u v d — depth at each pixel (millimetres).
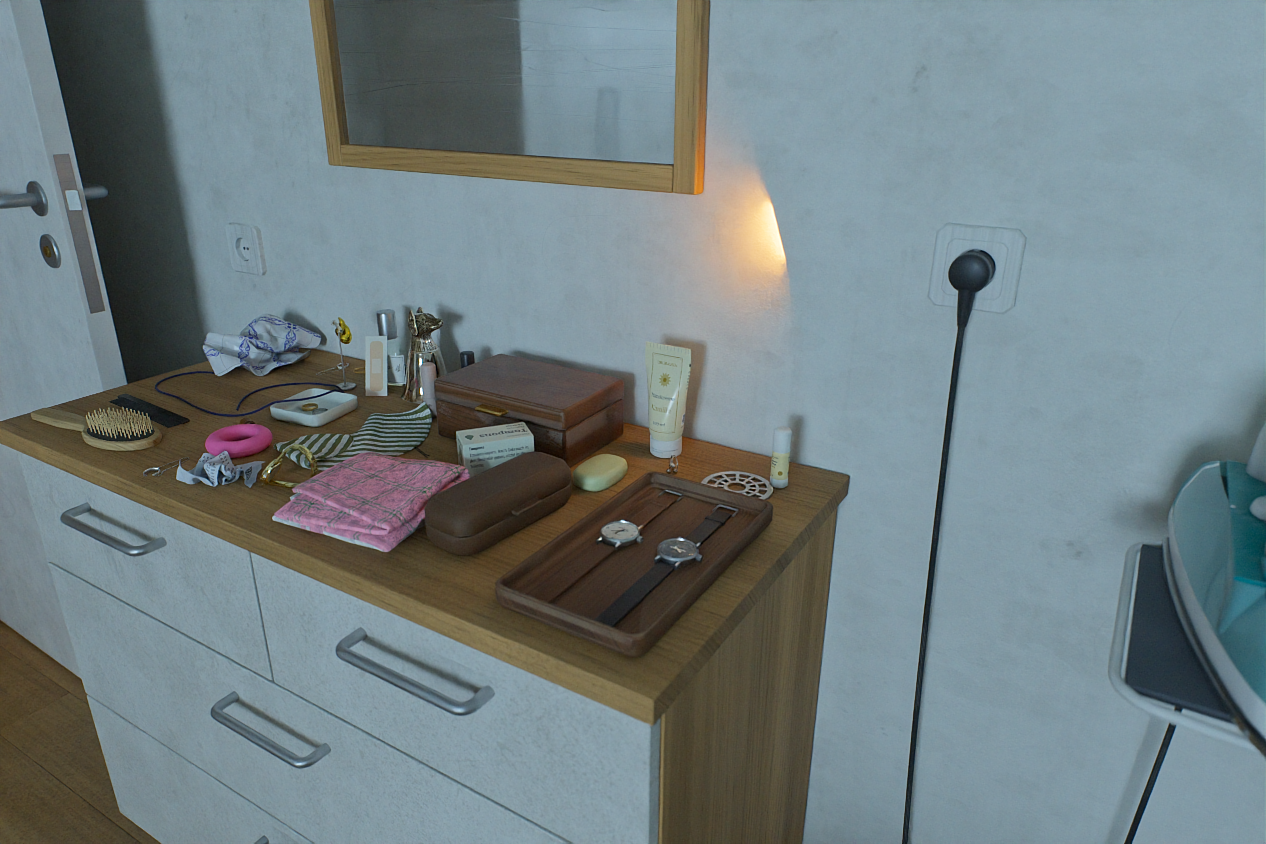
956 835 1064
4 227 1373
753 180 934
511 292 1166
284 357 1361
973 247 827
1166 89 718
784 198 922
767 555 818
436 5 1067
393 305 1298
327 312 1385
